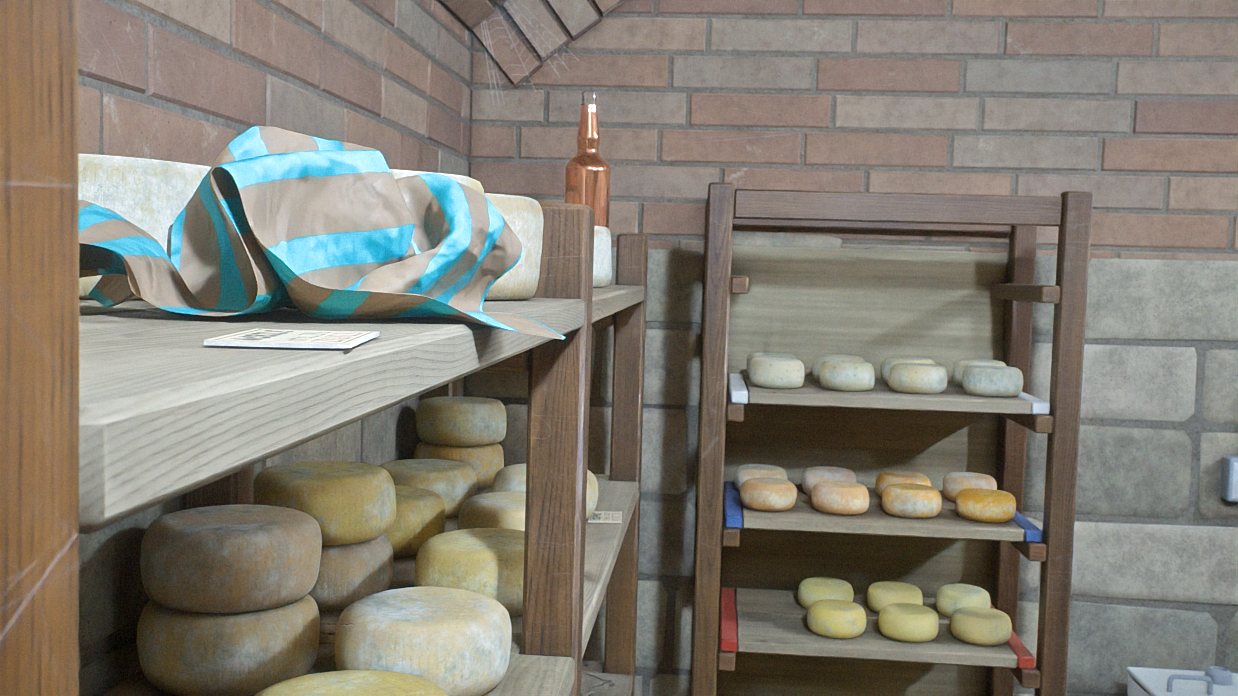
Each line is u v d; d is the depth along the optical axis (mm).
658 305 2514
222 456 310
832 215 2096
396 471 1758
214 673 1016
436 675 1008
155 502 279
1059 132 2435
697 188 2495
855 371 2162
